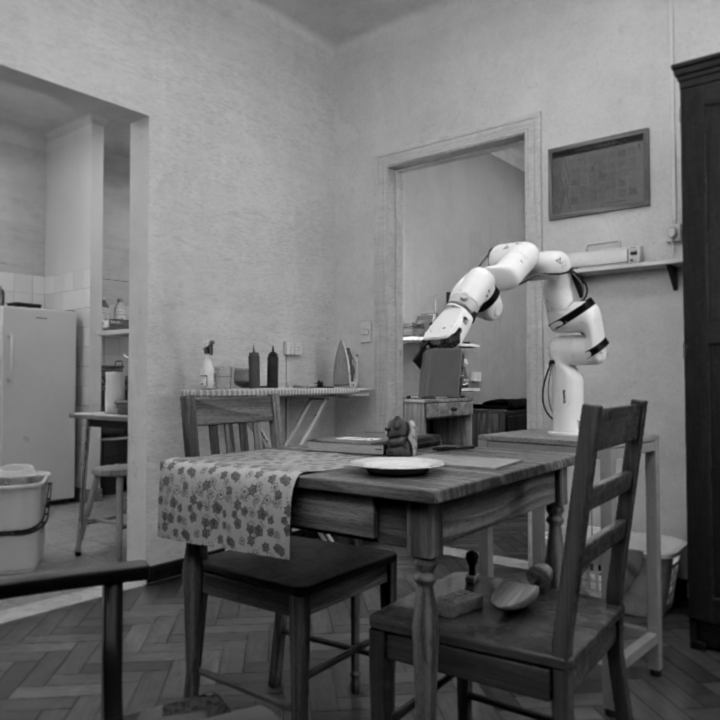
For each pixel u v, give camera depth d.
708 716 1.891
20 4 2.729
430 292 5.019
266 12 3.768
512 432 2.286
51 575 1.004
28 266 5.603
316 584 1.582
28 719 1.878
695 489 2.350
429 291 5.009
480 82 3.587
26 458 4.919
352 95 4.129
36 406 4.983
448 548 3.783
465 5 3.653
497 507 1.413
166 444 3.220
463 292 1.715
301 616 1.554
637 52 3.091
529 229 3.388
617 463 3.104
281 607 1.597
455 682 2.105
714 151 2.346
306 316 3.984
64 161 5.549
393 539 1.231
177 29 3.317
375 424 3.943
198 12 3.418
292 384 3.883
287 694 2.026
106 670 1.029
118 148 6.041
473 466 1.415
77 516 4.687
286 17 3.856
